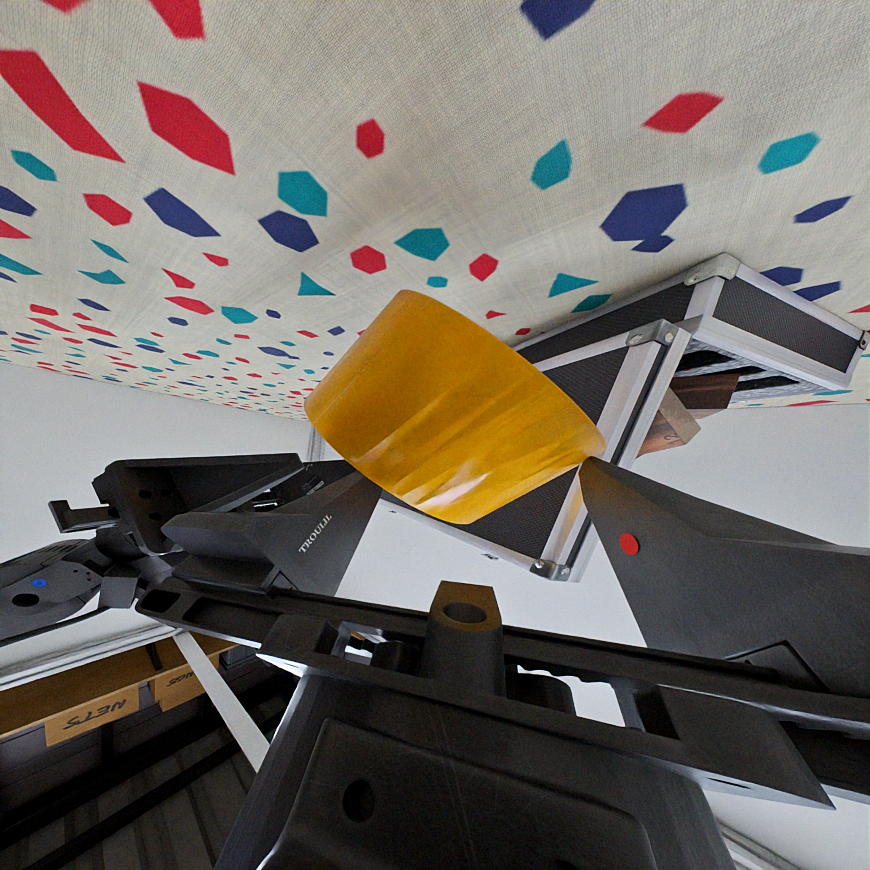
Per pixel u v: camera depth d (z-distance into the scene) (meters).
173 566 0.216
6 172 0.136
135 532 0.129
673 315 0.163
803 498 0.374
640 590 0.076
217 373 0.461
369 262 0.176
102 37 0.088
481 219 0.139
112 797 1.637
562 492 0.171
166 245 0.176
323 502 0.093
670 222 0.132
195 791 1.764
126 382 0.592
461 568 0.695
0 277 0.230
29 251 0.194
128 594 0.210
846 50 0.078
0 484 0.543
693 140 0.101
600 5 0.074
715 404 0.206
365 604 0.068
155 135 0.114
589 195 0.123
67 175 0.135
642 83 0.087
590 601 0.529
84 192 0.144
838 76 0.083
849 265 0.147
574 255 0.156
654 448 0.175
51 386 0.558
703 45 0.079
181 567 0.079
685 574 0.062
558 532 0.167
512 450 0.088
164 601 0.088
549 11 0.076
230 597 0.077
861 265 0.147
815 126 0.094
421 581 0.773
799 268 0.152
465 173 0.118
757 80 0.085
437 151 0.111
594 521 0.096
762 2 0.071
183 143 0.116
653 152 0.105
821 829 0.377
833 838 0.371
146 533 0.130
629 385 0.151
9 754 1.388
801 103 0.089
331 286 0.203
